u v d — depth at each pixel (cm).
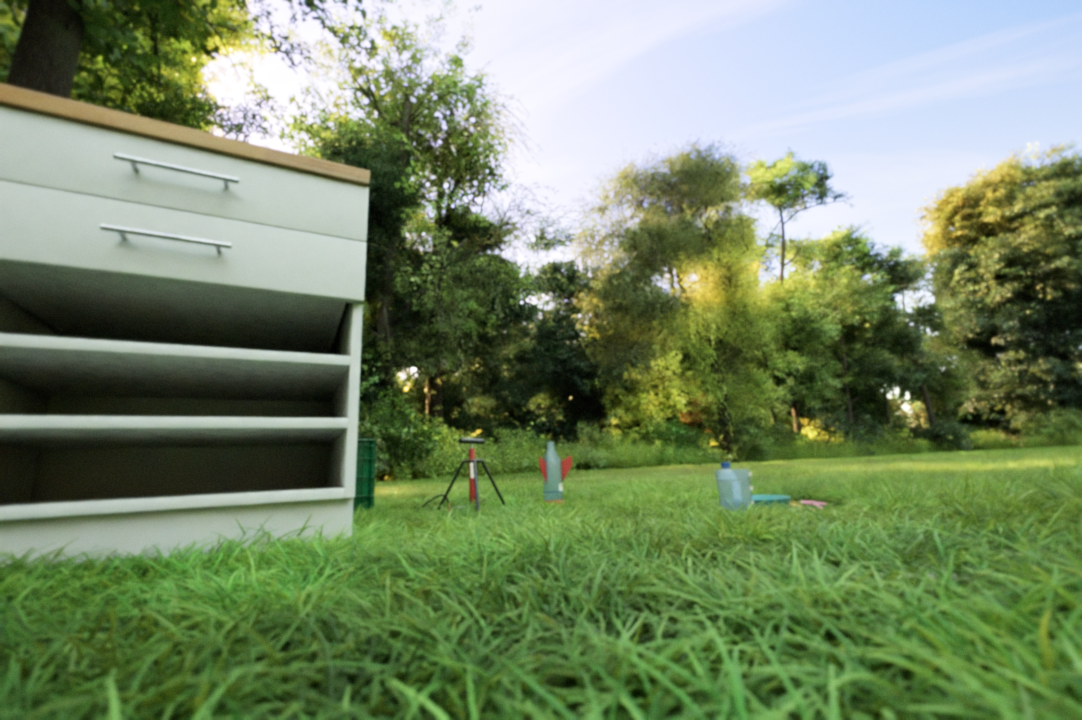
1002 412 4595.5
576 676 31.5
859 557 61.5
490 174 1640.2
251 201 107.4
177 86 514.4
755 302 2286.5
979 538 61.2
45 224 89.6
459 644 39.0
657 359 2150.4
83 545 85.8
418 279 1377.4
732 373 2399.9
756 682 27.1
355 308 115.3
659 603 47.5
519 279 1506.8
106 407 135.2
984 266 3783.3
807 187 2899.2
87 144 95.5
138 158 95.3
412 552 75.4
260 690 30.8
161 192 99.6
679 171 2448.1
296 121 2030.7
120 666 32.6
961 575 51.9
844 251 3539.1
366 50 1499.1
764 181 2989.5
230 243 99.7
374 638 39.3
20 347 86.6
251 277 103.9
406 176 1447.3
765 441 2096.5
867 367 3169.1
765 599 39.3
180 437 112.4
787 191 3012.8
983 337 3774.1
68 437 101.6
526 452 1383.8
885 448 2878.0
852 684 29.6
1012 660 30.1
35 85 308.0
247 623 45.4
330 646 37.1
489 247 2043.8
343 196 117.6
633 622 43.5
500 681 28.4
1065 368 3553.0
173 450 140.0
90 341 90.8
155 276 95.9
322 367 112.9
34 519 83.7
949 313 4042.3
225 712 28.8
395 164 1447.9
